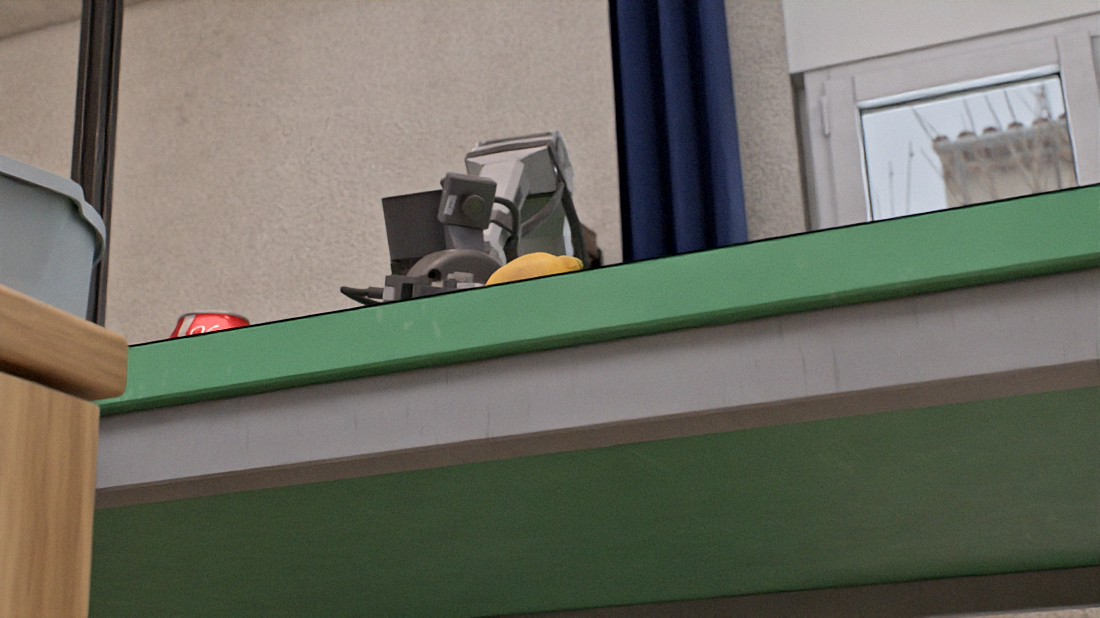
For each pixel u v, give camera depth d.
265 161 3.430
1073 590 1.298
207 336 0.617
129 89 3.644
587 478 0.822
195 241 3.437
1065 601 1.298
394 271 1.110
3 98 3.790
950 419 0.718
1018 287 0.508
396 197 1.071
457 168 3.235
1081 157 2.736
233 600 1.280
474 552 1.070
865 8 2.994
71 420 0.460
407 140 3.303
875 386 0.517
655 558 1.140
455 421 0.574
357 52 3.423
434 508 0.891
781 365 0.532
